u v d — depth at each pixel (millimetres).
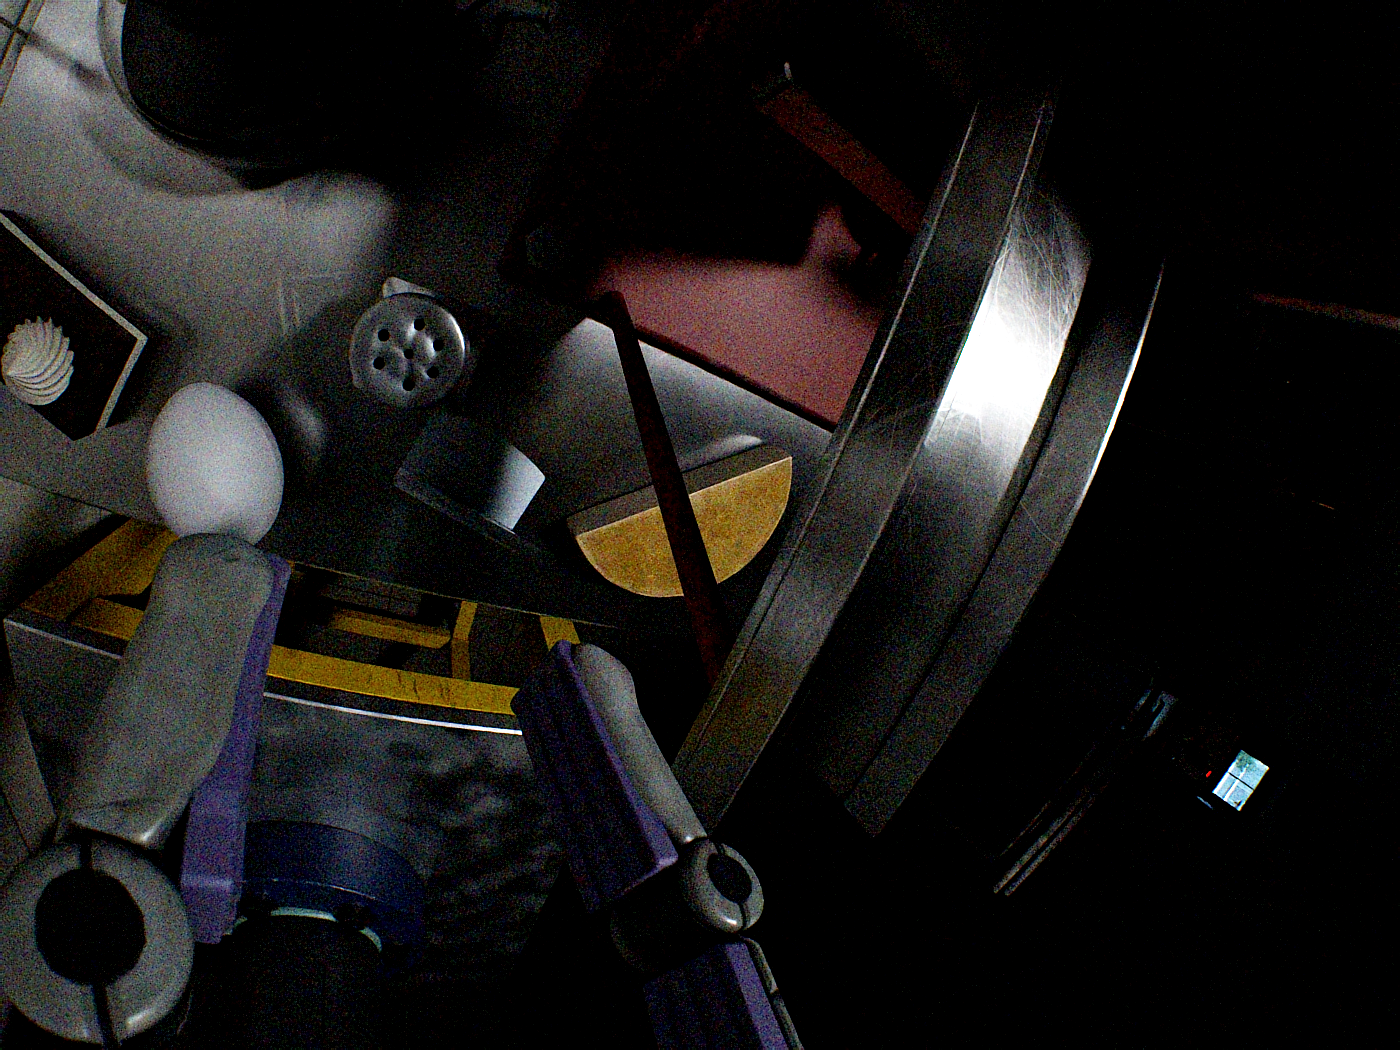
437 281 213
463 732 266
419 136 182
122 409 156
